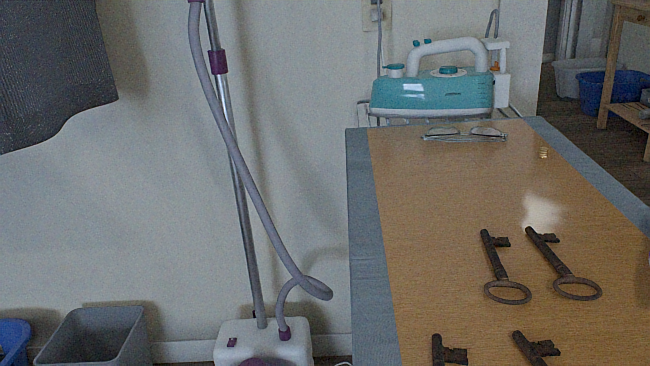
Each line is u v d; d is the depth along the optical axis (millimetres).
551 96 4011
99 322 1555
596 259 536
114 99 1102
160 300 1578
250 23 1209
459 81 996
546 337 439
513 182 715
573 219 612
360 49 1230
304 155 1355
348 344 1623
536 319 460
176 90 1285
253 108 1301
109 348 1592
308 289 1141
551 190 684
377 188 731
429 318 472
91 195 1422
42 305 1597
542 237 572
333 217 1435
